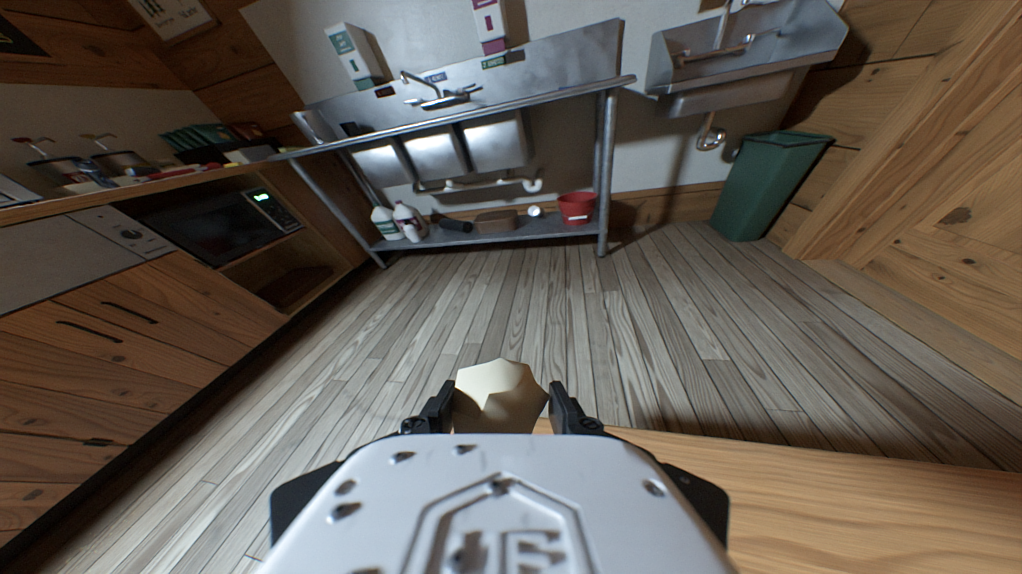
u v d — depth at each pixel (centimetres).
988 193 66.5
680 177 136.2
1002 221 64.6
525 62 106.2
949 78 62.9
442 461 7.5
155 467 81.2
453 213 177.5
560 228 134.8
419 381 91.1
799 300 91.4
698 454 28.6
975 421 55.6
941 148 72.1
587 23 97.0
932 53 66.7
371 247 162.4
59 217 70.0
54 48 101.6
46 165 91.0
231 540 61.4
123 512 71.3
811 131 100.6
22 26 94.7
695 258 123.5
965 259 70.7
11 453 62.5
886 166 78.1
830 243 100.8
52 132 99.6
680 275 114.8
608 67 103.8
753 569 21.4
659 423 66.2
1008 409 56.3
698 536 5.5
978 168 67.6
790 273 103.5
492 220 139.1
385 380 94.2
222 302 101.5
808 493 24.5
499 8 89.5
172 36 118.8
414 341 109.3
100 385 74.6
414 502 6.1
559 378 82.2
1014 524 21.0
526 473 7.0
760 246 122.3
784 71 79.8
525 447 8.1
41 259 67.3
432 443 8.3
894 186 82.1
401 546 5.1
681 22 93.4
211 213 102.0
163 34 118.7
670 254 130.1
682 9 91.0
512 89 114.1
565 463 7.5
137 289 81.9
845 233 96.7
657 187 142.1
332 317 136.8
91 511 73.1
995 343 66.4
